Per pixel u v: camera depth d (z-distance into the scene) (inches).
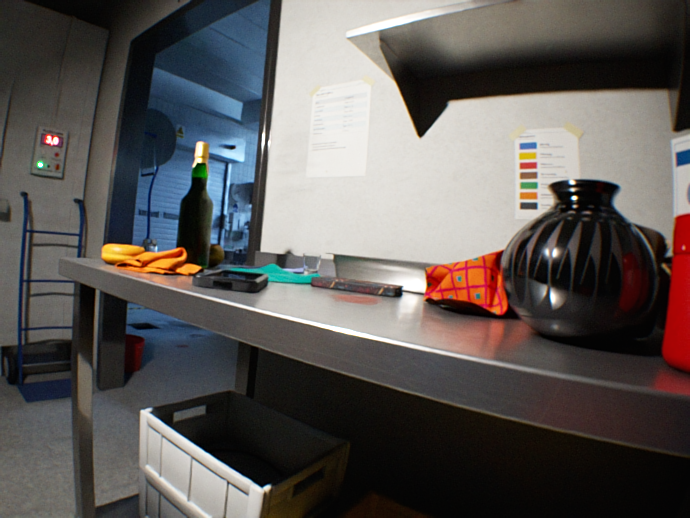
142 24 82.21
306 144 47.29
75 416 32.46
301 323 13.90
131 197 88.26
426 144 36.36
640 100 21.69
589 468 23.30
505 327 14.83
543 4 19.78
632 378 7.07
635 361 8.73
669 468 18.34
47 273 90.90
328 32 45.17
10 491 43.79
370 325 13.61
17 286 85.64
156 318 177.91
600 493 22.13
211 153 227.60
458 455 32.04
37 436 60.30
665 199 20.71
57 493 46.09
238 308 16.23
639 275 9.15
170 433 30.92
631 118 22.42
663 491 18.26
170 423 36.68
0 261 82.29
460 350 10.27
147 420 33.54
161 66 193.58
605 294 9.58
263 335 15.17
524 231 12.89
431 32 27.32
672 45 16.83
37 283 89.21
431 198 35.96
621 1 16.20
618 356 9.46
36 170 84.33
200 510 28.14
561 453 25.31
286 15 50.34
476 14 23.39
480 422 31.00
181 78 208.40
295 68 48.92
